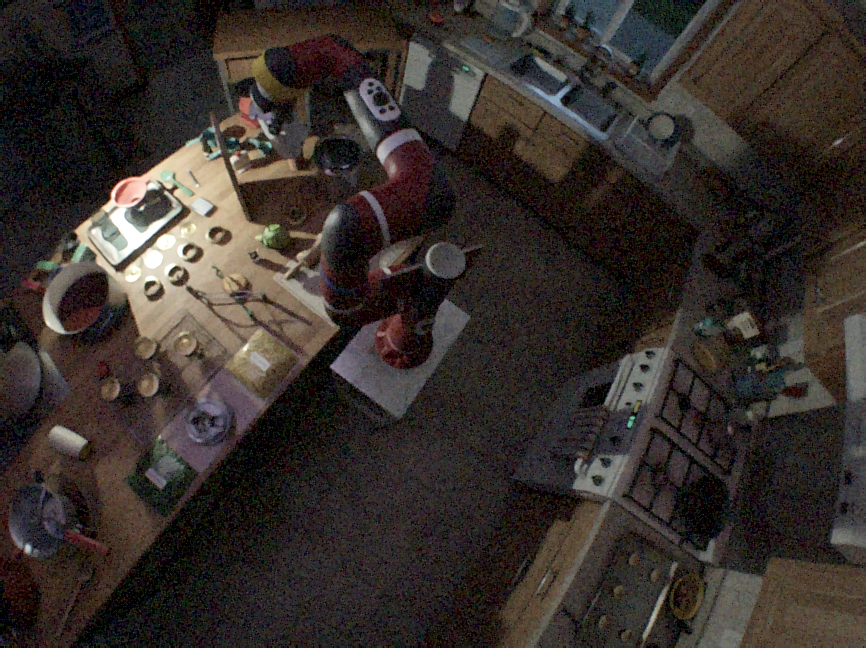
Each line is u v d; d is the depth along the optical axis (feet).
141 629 4.101
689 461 4.354
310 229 4.340
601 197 7.452
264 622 4.720
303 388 4.771
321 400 6.404
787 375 4.598
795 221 6.353
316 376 5.002
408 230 1.920
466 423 6.850
